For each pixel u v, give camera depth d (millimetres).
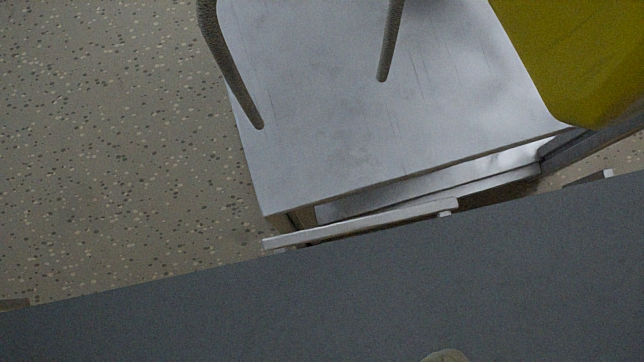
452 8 704
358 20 702
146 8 1537
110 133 1514
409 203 1365
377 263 587
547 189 1507
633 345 582
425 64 699
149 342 581
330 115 695
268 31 701
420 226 590
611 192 592
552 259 588
